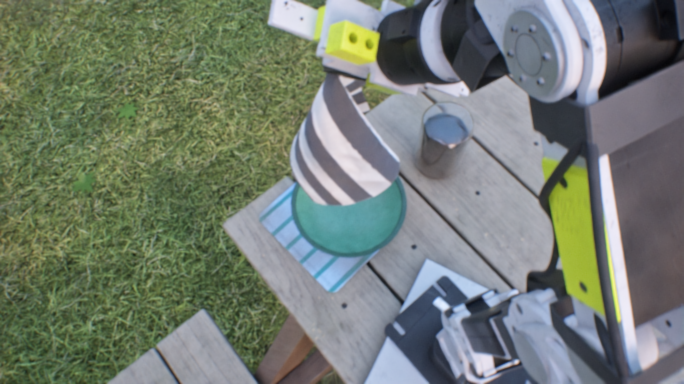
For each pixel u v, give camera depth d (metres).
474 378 0.630
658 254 0.252
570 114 0.222
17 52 1.918
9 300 1.534
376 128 0.893
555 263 0.329
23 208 1.657
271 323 1.490
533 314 0.356
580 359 0.292
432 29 0.323
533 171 0.853
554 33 0.207
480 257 0.813
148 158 1.721
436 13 0.323
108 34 1.942
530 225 0.814
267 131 1.753
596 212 0.222
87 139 1.757
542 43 0.214
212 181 1.681
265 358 0.986
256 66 1.858
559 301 0.315
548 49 0.212
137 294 1.525
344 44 0.335
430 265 0.777
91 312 1.498
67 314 1.506
